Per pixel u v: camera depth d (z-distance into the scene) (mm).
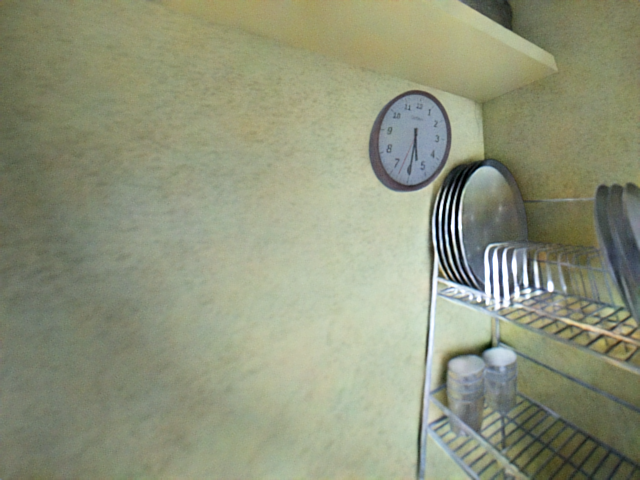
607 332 309
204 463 307
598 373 433
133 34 473
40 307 295
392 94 779
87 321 308
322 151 571
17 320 284
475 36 637
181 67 492
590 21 806
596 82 690
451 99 939
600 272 494
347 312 458
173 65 486
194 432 313
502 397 457
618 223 408
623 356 420
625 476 365
